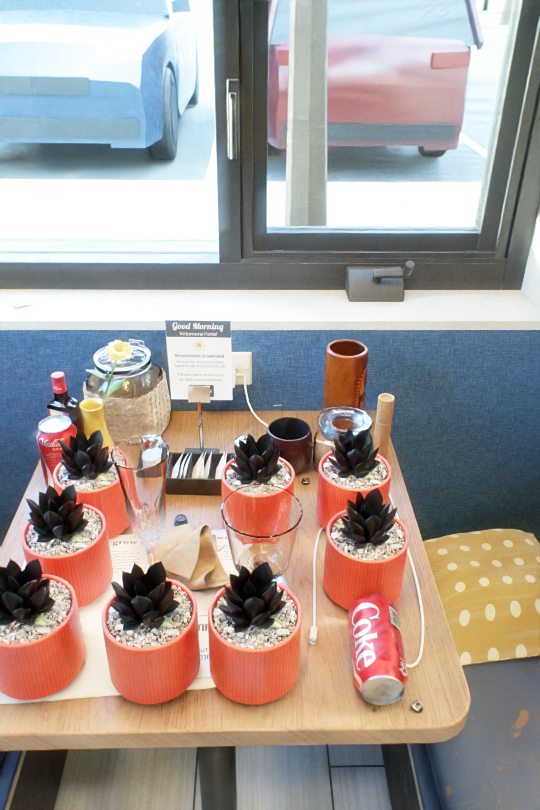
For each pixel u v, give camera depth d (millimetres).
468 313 1296
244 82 1193
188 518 1075
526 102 1221
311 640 873
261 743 784
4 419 1352
